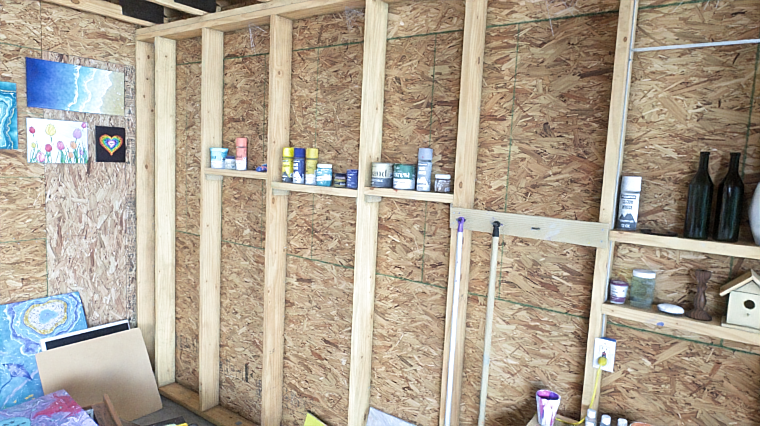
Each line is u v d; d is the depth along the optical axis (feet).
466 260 7.489
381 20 8.075
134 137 12.105
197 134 11.431
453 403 7.626
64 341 10.671
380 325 8.676
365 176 8.144
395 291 8.446
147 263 12.648
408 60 8.023
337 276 9.191
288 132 9.660
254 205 10.424
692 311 5.693
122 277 12.210
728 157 5.639
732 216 5.650
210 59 10.471
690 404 6.003
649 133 6.085
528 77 6.909
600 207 6.041
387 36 8.231
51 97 10.504
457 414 7.793
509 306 7.272
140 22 11.278
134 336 11.766
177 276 12.254
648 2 6.008
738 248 5.264
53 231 10.850
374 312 8.736
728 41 5.335
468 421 7.780
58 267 11.004
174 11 11.918
